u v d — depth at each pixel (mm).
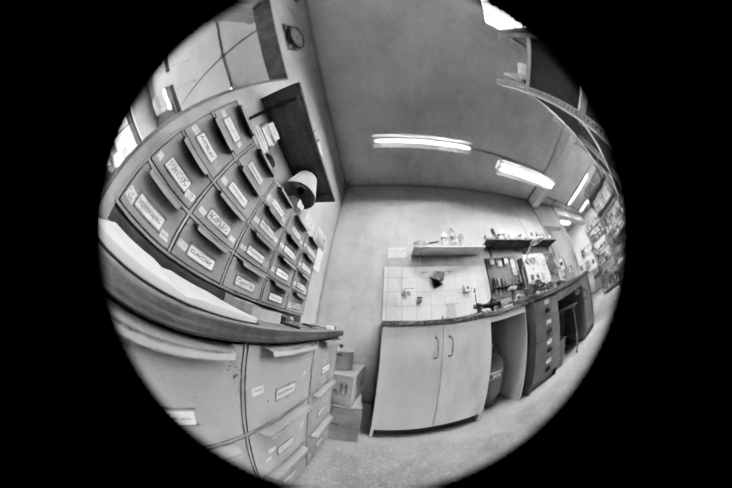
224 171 273
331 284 1563
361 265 1655
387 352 687
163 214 114
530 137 965
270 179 477
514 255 1387
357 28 498
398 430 359
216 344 92
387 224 1934
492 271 1342
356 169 2203
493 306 815
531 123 783
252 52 509
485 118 1126
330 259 1740
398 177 2244
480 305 884
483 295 1227
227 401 57
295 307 643
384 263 1636
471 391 406
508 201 1938
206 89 648
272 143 489
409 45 637
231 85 818
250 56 552
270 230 500
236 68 621
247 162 351
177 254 152
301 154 835
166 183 112
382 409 462
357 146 1875
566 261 1148
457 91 980
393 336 739
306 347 286
